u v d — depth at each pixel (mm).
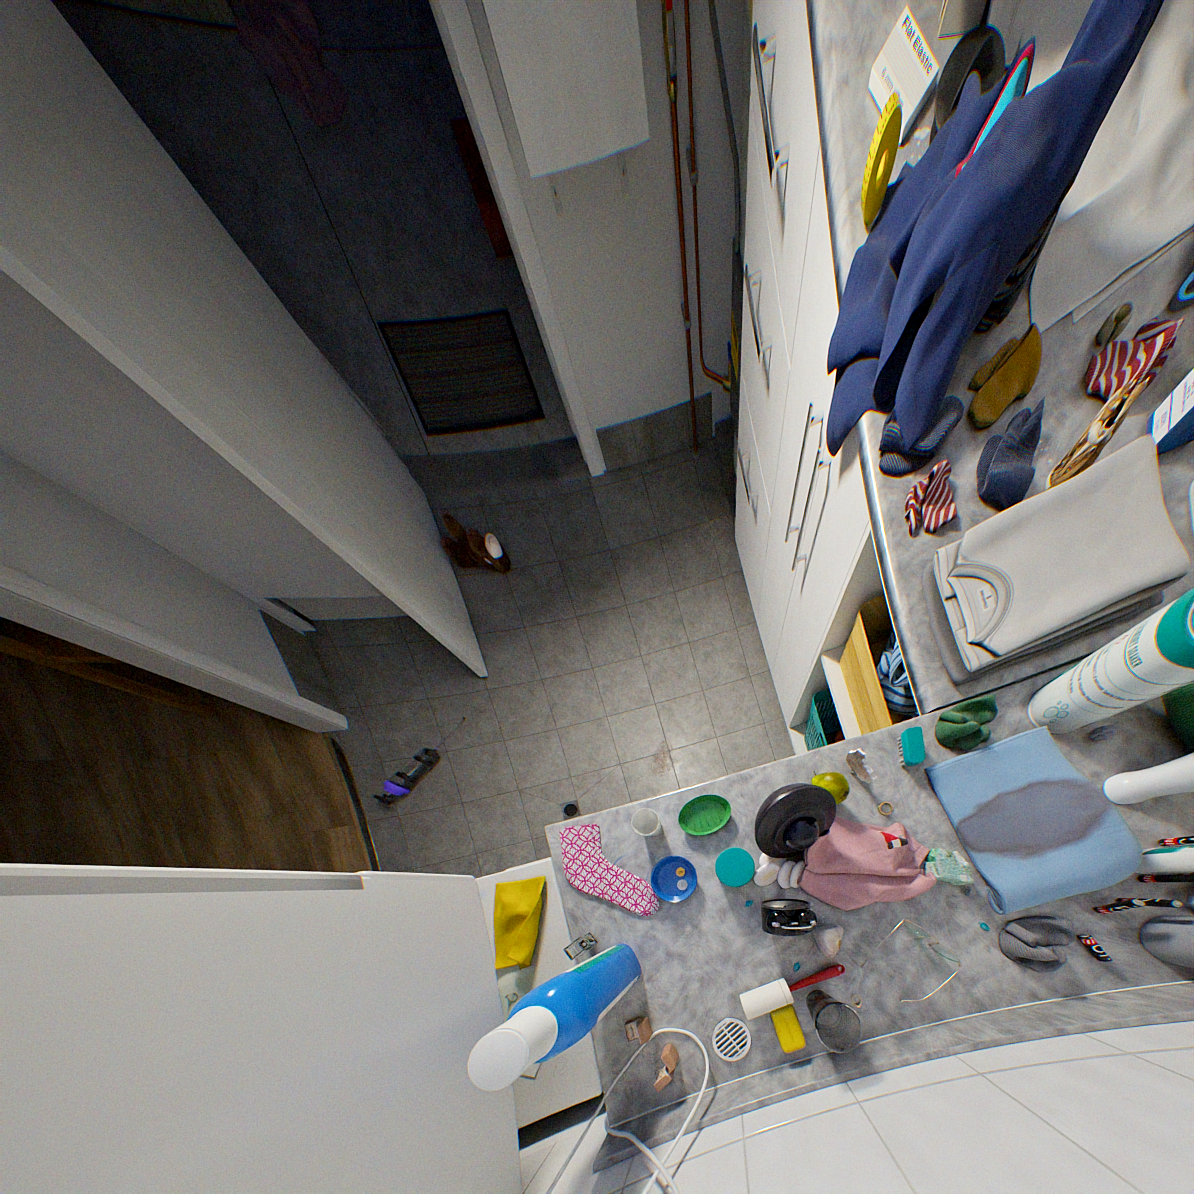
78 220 948
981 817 572
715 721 1556
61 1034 212
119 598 1216
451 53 1172
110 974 223
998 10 681
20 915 213
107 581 1217
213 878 256
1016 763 577
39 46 1057
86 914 223
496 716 1555
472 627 1578
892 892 554
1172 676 483
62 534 1204
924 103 685
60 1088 209
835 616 871
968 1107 412
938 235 577
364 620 1589
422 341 1683
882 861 541
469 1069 276
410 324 1689
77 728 1532
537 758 1537
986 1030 517
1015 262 596
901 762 602
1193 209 666
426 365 1673
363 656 1575
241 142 1722
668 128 1251
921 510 645
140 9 1738
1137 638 491
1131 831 588
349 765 1528
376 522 1284
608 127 1138
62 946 217
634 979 517
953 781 586
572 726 1553
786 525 1025
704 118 1259
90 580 1194
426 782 1523
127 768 1520
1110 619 598
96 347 889
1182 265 665
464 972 385
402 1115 308
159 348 952
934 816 592
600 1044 553
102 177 1033
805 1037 554
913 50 681
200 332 1051
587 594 1614
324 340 1681
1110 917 575
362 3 1761
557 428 1675
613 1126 539
